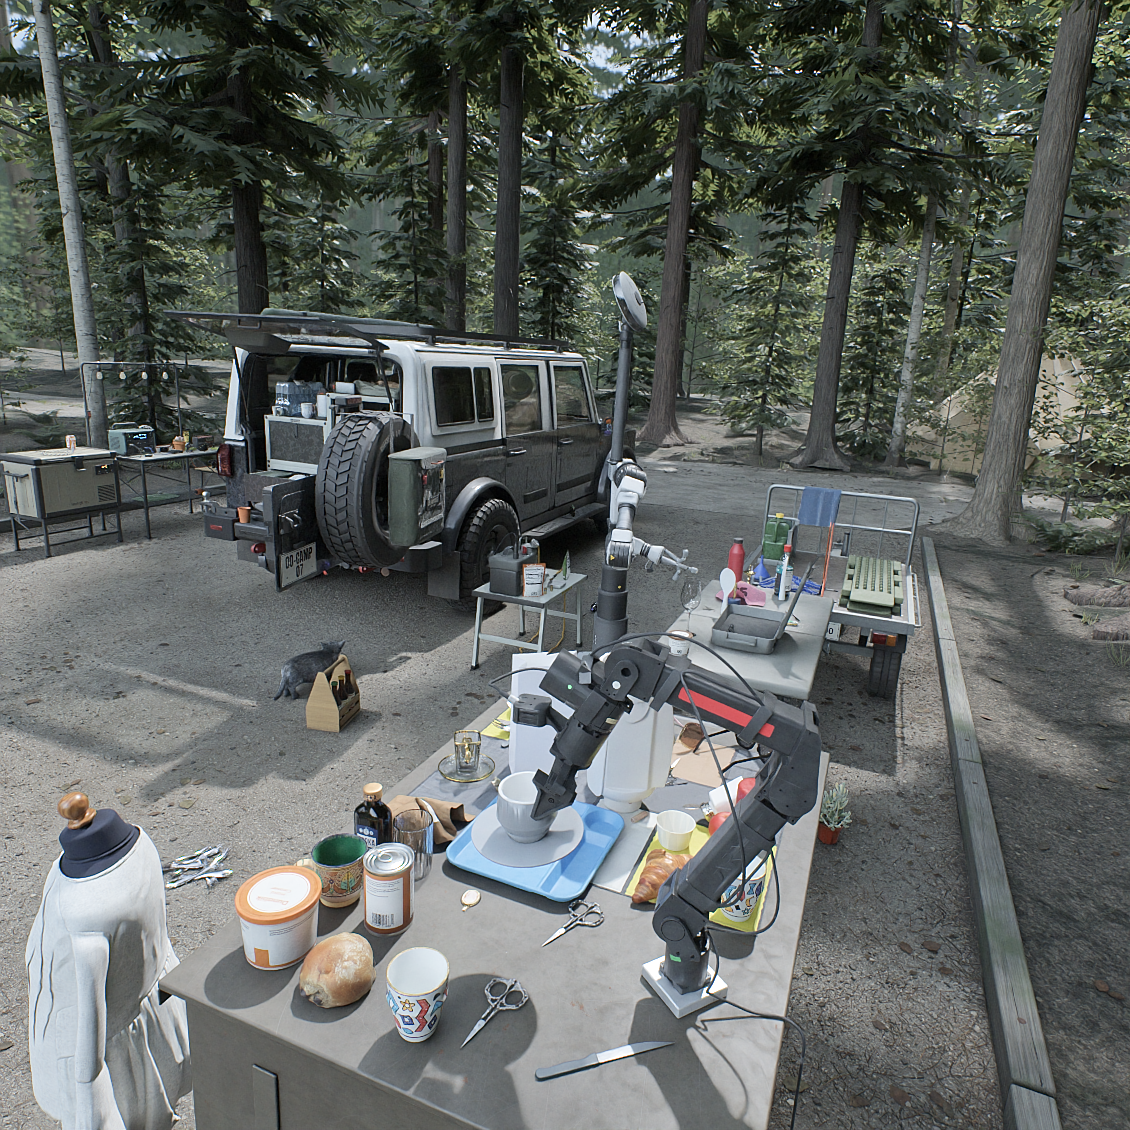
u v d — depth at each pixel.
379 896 1.144
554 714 1.046
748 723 0.954
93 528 7.215
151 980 1.320
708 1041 1.016
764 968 1.144
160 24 9.822
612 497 3.523
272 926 1.066
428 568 4.669
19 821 2.923
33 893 2.559
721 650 2.951
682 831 1.446
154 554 6.493
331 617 5.243
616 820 1.461
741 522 9.161
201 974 1.079
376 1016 1.026
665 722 1.449
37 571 5.877
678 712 4.115
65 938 1.195
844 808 3.306
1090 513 7.786
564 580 4.708
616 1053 0.988
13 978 2.227
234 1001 1.038
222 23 9.570
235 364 4.904
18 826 2.894
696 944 1.065
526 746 1.579
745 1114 0.922
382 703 4.029
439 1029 1.011
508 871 1.318
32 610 5.073
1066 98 8.089
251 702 3.962
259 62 10.477
